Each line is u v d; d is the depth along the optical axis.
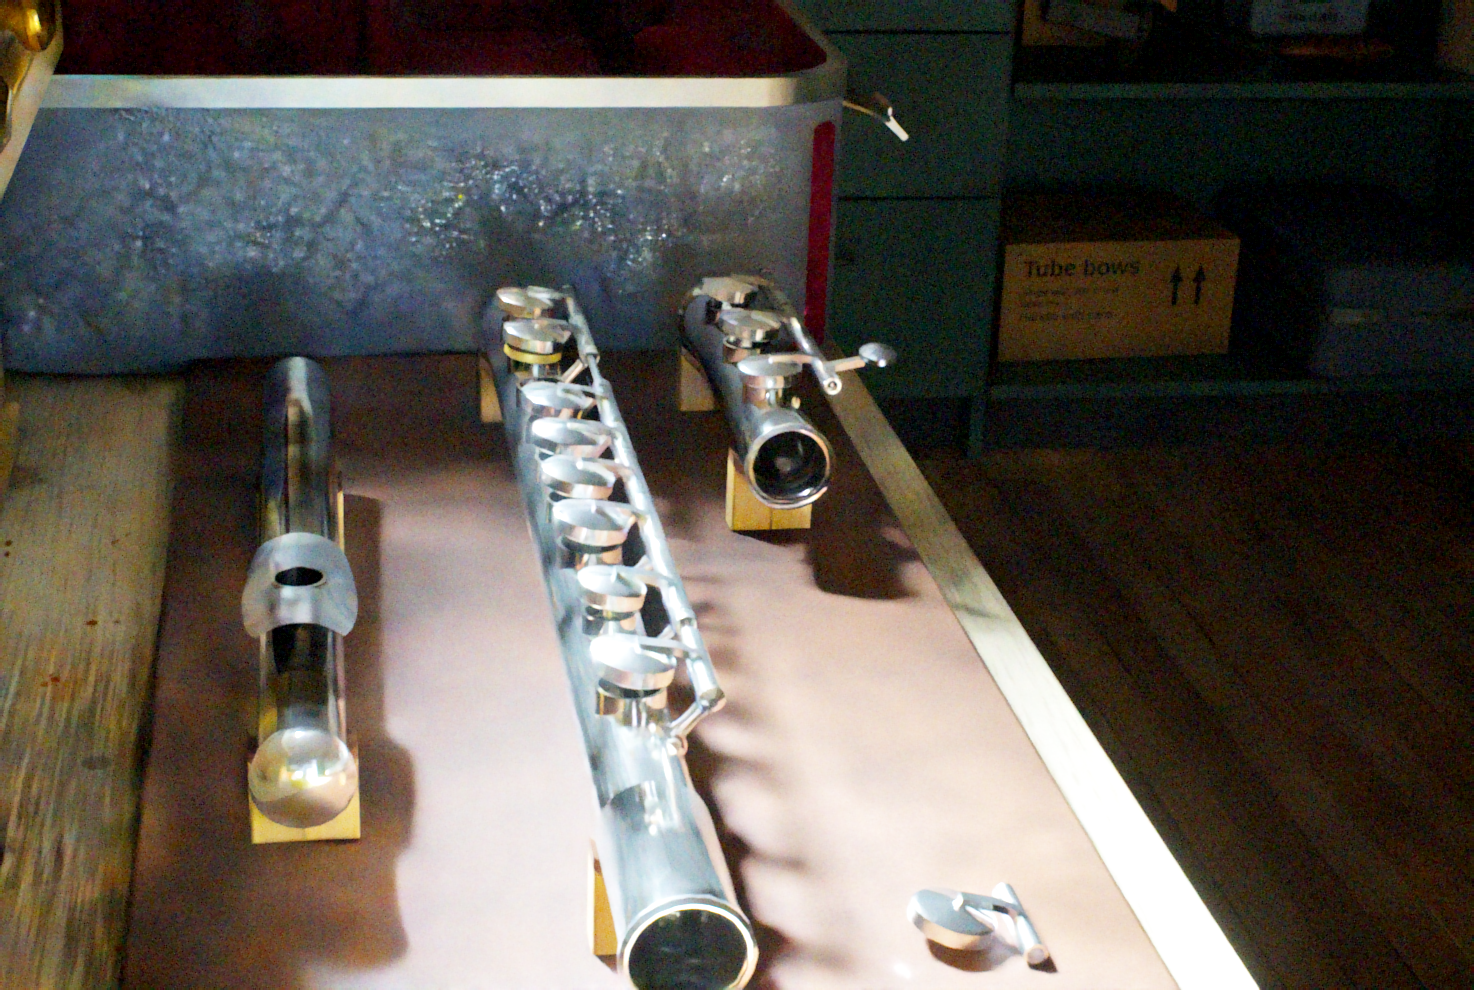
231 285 0.801
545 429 0.609
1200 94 3.034
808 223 0.831
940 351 3.104
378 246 0.804
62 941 0.497
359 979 0.467
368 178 0.795
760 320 0.701
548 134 0.799
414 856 0.510
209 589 0.631
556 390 0.637
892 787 0.545
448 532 0.671
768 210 0.821
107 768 0.565
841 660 0.604
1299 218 3.340
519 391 0.663
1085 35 3.218
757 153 0.812
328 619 0.525
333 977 0.467
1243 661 2.647
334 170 0.792
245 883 0.498
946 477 3.128
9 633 0.630
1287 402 3.265
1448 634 2.731
